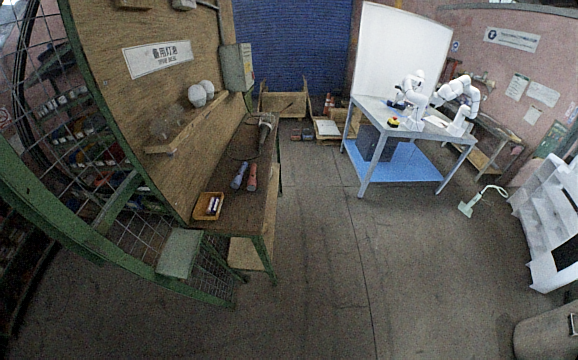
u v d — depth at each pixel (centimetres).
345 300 102.4
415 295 97.7
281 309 99.7
